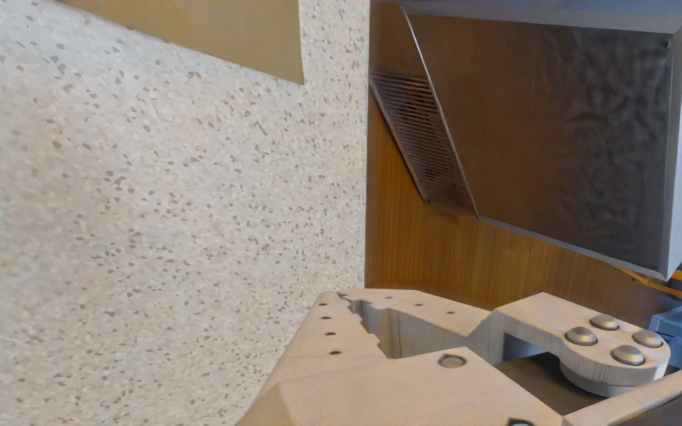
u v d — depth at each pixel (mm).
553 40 655
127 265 139
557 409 64
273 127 159
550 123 774
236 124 149
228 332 172
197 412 173
